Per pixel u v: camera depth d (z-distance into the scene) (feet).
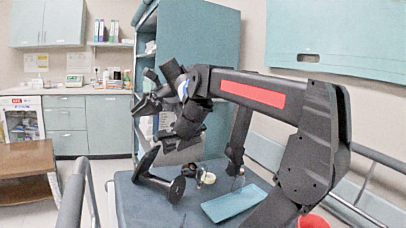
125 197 1.817
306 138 0.405
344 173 0.369
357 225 0.958
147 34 5.538
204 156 3.512
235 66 3.272
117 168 6.395
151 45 4.671
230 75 0.820
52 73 7.186
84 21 6.853
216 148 3.560
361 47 1.118
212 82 0.970
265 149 2.709
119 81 6.484
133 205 1.702
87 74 7.690
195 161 2.843
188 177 2.281
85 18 7.021
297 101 0.483
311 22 1.729
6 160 3.430
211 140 3.472
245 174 2.317
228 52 3.162
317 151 0.367
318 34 1.658
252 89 0.690
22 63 6.622
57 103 5.777
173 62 1.762
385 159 0.756
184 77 1.384
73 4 5.879
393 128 0.830
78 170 0.850
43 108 5.648
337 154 0.370
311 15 1.706
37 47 6.425
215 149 3.558
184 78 1.376
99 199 4.608
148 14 3.356
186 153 2.753
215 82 0.942
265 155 2.697
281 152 2.368
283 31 2.223
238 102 0.774
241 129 2.130
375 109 1.061
